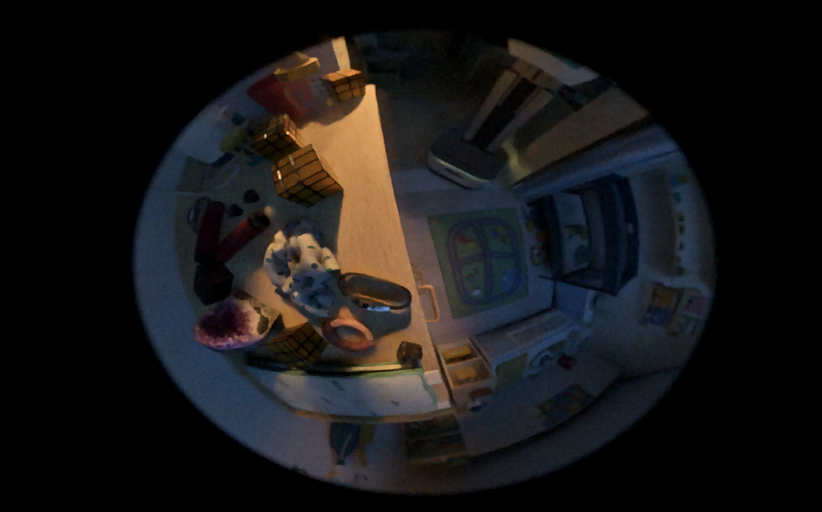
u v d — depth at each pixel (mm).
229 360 107
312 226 153
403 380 160
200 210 106
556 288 1239
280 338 125
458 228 1066
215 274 110
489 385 687
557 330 940
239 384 97
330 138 137
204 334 54
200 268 90
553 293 1311
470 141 708
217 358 92
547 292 1292
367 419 172
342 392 152
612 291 538
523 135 599
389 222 170
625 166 246
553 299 1326
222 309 103
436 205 1028
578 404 430
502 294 1198
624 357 525
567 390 636
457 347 1144
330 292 165
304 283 141
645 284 503
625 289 693
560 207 908
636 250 559
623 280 596
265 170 129
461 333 1211
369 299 165
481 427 554
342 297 175
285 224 151
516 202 1105
